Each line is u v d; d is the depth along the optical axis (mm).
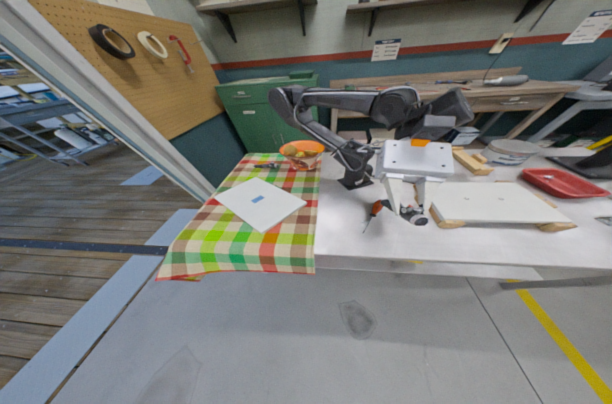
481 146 1552
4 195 1854
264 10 1146
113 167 2225
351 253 350
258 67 1442
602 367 620
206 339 760
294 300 859
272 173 616
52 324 848
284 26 1210
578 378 603
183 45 1041
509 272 734
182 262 385
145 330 801
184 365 698
